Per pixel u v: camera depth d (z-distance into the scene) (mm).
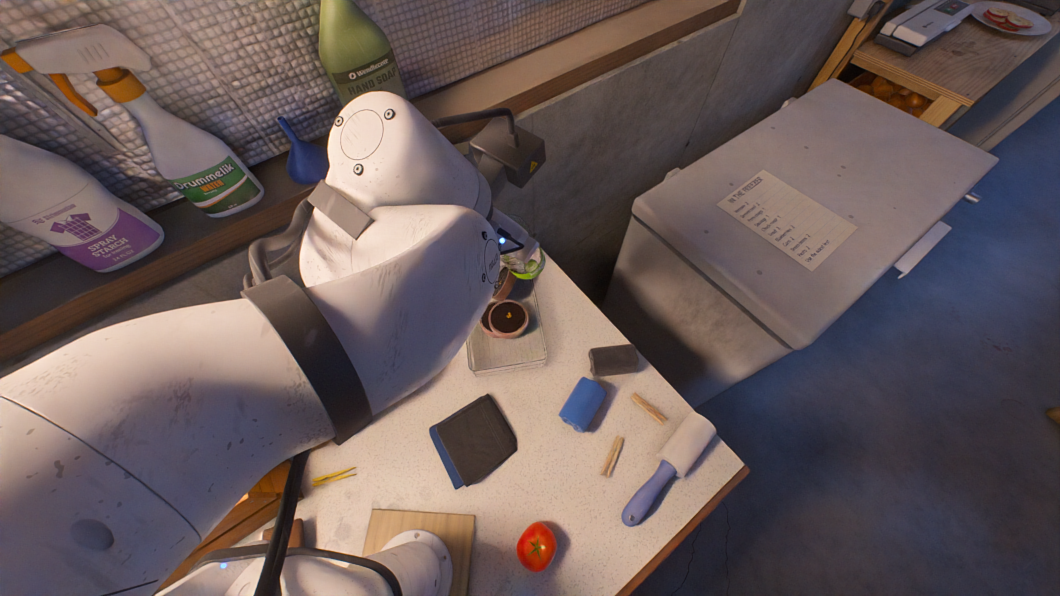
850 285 825
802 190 977
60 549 89
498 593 545
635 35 717
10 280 461
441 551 554
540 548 528
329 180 242
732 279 849
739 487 1367
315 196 240
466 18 582
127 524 100
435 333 177
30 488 89
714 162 1042
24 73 353
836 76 1318
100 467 98
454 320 191
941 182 977
